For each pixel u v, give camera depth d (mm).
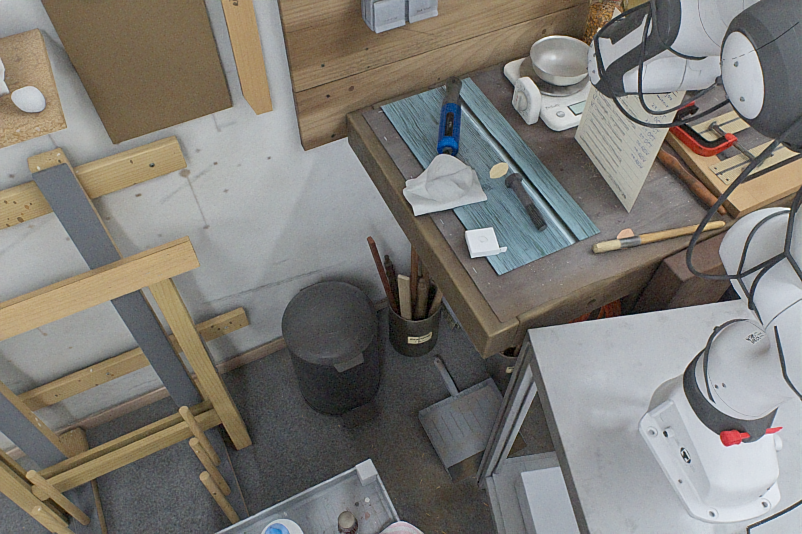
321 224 1624
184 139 1231
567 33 1458
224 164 1325
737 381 770
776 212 693
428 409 1844
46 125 826
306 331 1596
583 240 1130
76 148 1139
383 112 1322
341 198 1581
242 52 1107
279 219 1536
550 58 1352
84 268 1370
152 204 1320
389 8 1120
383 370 1952
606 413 974
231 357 1916
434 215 1164
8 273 1286
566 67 1347
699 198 1185
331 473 1773
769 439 854
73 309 1243
